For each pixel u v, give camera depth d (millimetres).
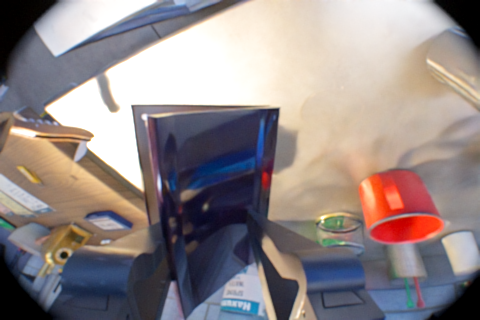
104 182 432
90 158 421
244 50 201
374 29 169
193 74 227
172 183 82
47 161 401
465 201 312
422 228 271
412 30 163
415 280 382
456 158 255
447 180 285
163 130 72
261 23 181
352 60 193
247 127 109
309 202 371
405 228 289
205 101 250
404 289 458
